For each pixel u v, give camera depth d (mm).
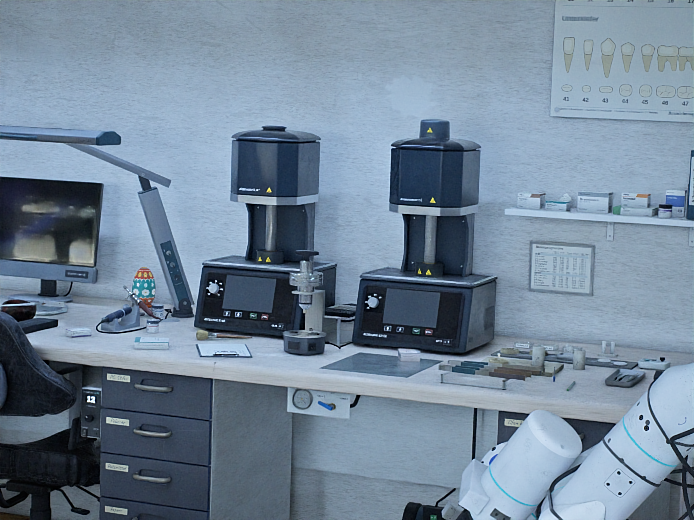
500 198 5683
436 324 5295
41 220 6139
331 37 5861
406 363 5107
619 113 5490
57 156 6326
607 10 5474
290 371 4942
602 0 5477
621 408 4571
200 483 5114
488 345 5504
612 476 2427
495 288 5507
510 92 5636
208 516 5124
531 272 5660
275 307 5495
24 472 5374
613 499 2436
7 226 6192
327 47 5871
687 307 5477
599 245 5569
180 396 5112
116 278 6278
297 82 5926
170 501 5159
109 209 6262
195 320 5599
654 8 5415
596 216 5339
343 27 5841
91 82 6241
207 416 5083
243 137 5534
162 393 5141
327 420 5833
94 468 5436
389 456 5757
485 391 4722
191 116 6097
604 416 4586
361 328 5383
